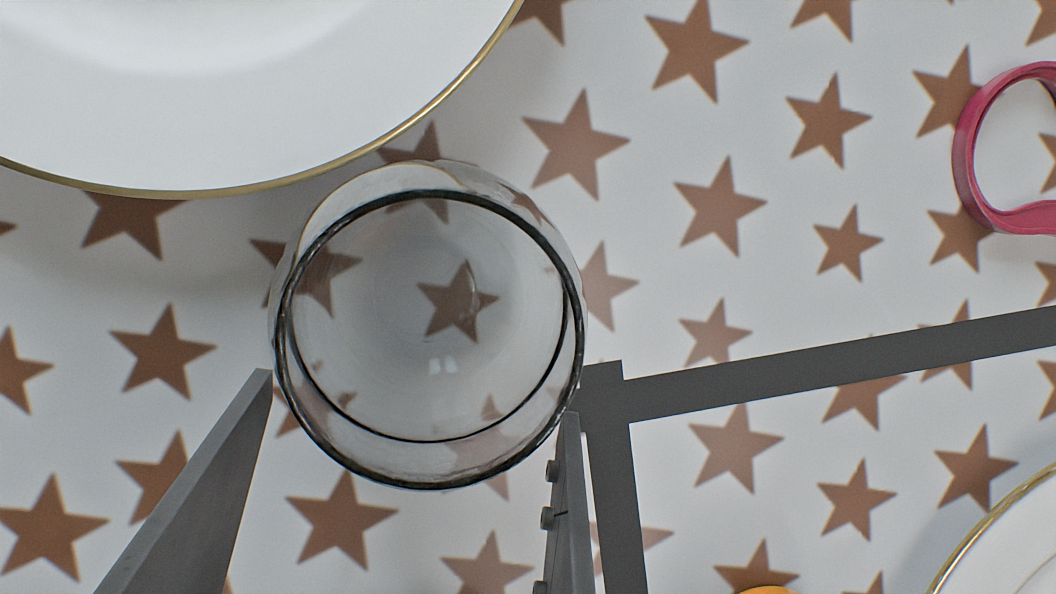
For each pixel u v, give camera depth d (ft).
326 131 0.800
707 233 0.959
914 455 1.046
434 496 0.946
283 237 0.879
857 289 1.002
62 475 0.873
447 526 0.953
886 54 0.968
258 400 0.600
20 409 0.857
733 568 1.024
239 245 0.872
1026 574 1.042
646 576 1.004
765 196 0.965
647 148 0.934
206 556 0.529
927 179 0.998
